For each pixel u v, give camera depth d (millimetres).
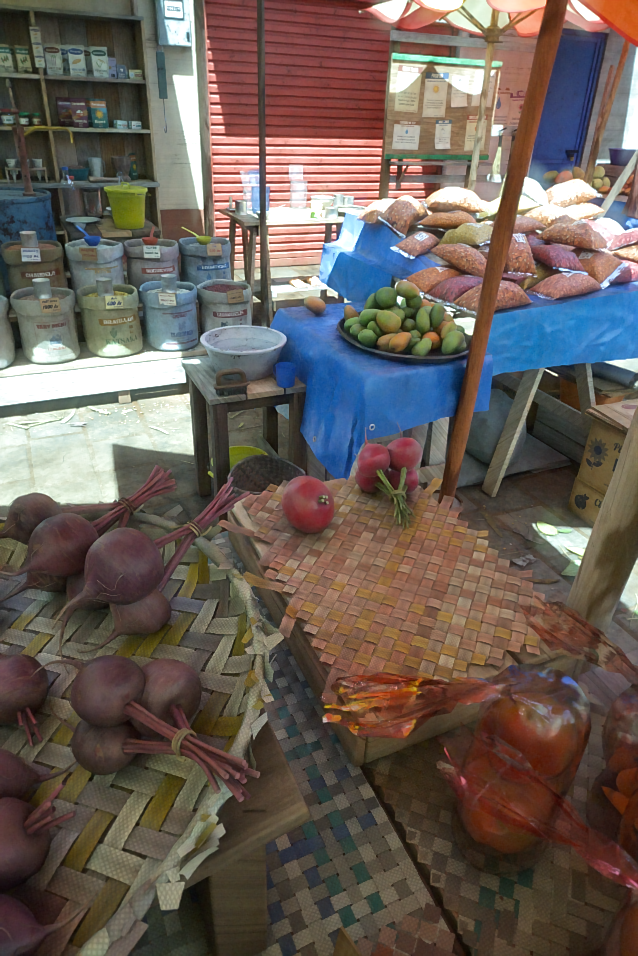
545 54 1500
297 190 5941
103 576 484
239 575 538
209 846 363
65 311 3032
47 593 611
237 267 6026
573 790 617
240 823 408
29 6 4225
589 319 2321
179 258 5678
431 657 658
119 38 4746
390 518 878
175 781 433
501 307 2166
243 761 367
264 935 477
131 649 538
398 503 874
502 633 693
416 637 683
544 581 2184
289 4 5206
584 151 6938
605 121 5463
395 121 4970
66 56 4571
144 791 431
